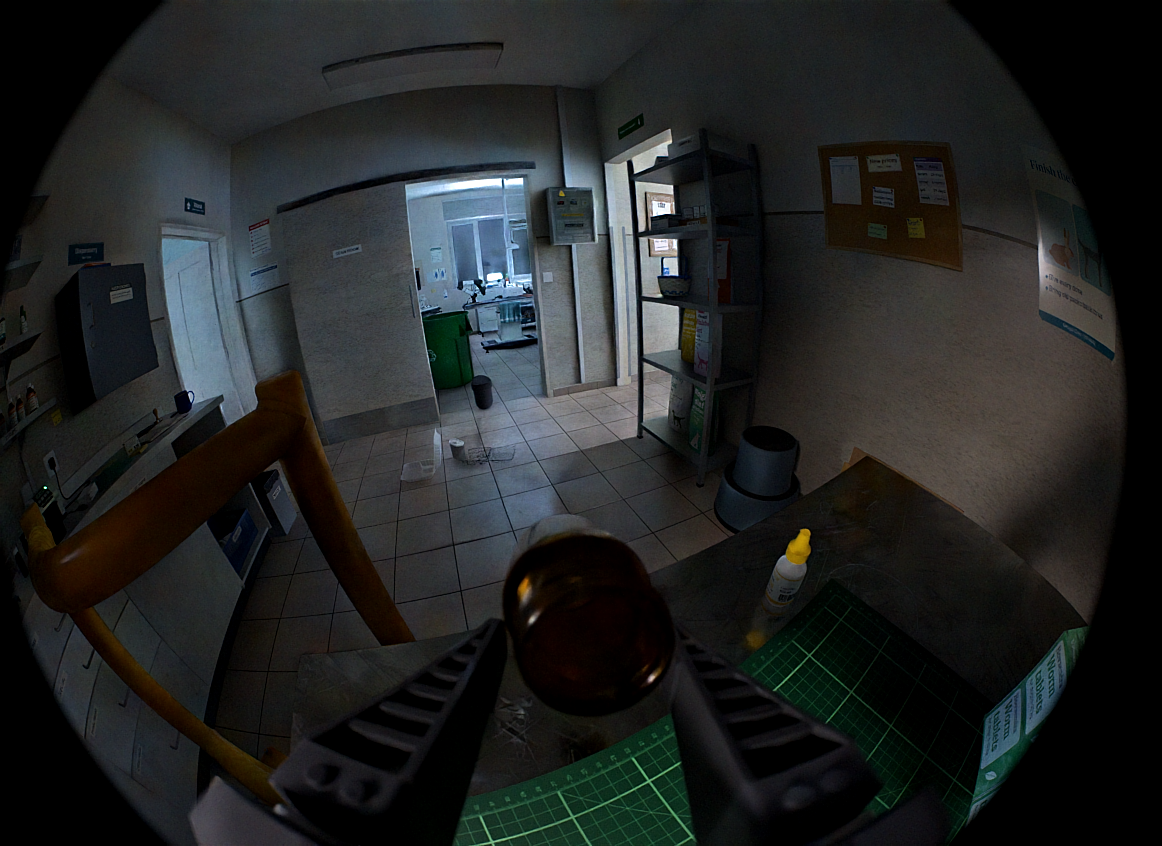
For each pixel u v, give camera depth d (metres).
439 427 2.927
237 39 0.465
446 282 6.526
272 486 1.618
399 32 1.119
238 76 0.777
